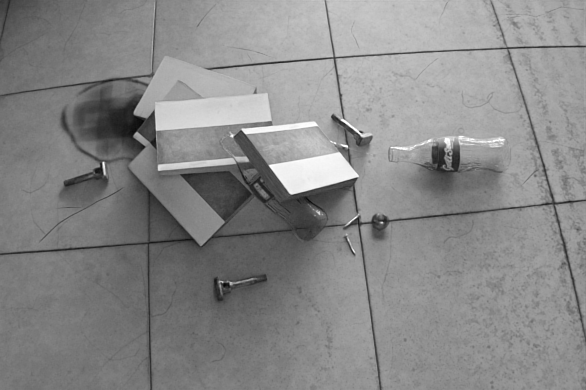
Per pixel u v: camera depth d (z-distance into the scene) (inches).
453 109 34.52
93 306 29.91
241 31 37.09
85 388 28.14
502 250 30.89
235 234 31.52
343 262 30.78
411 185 32.52
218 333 29.32
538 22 37.34
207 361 28.74
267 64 36.01
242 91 33.84
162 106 31.32
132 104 34.97
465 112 34.43
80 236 31.52
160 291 30.24
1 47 37.22
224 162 30.39
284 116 34.44
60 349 28.95
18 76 36.13
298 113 34.51
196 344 29.10
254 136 28.76
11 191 32.71
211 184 31.05
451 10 37.70
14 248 31.25
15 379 28.25
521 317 29.36
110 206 32.24
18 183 32.92
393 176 32.76
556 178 32.58
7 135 34.29
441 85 35.22
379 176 32.77
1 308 29.83
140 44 36.86
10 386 28.10
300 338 29.18
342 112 34.55
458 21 37.31
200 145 30.64
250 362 28.71
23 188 32.78
